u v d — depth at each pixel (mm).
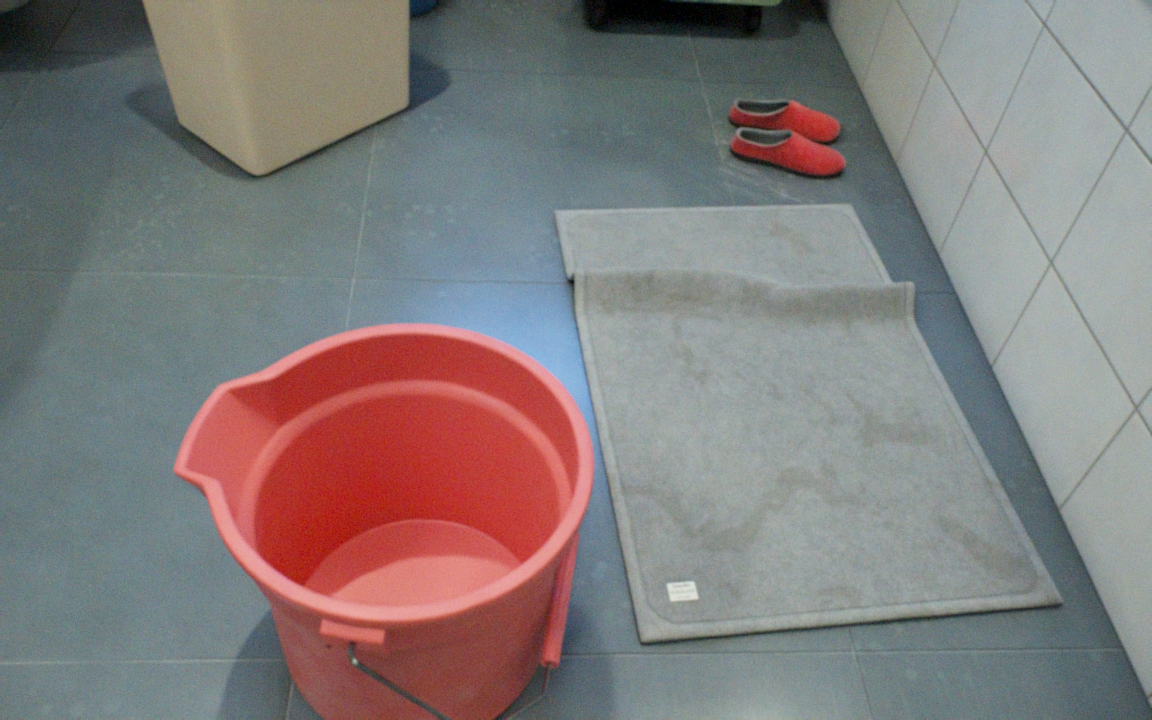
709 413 1299
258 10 1390
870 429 1303
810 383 1352
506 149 1691
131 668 1006
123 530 1115
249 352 1318
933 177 1606
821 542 1172
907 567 1157
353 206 1550
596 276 1410
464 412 1006
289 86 1513
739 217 1597
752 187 1673
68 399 1238
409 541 1129
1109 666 1099
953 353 1430
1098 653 1109
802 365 1375
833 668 1070
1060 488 1241
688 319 1420
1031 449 1307
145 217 1491
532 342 1375
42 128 1624
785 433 1286
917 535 1190
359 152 1650
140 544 1105
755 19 2015
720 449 1258
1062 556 1198
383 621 736
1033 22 1320
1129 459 1110
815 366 1375
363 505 1096
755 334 1410
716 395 1322
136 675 1001
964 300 1496
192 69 1509
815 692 1049
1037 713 1053
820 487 1229
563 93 1830
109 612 1046
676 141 1751
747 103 1800
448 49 1905
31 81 1717
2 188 1510
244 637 1039
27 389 1244
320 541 1075
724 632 1078
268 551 937
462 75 1844
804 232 1584
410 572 1101
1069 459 1223
